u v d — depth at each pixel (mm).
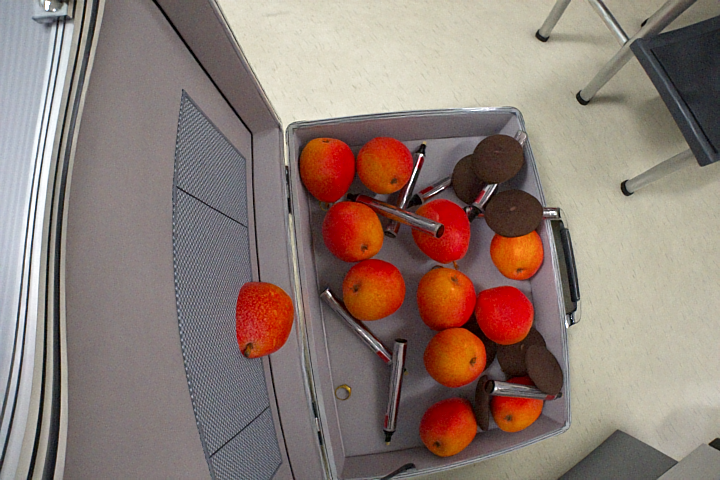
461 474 413
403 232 466
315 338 386
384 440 412
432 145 492
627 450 372
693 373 439
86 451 97
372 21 555
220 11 213
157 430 140
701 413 426
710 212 500
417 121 447
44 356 64
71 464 92
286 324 312
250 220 368
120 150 149
